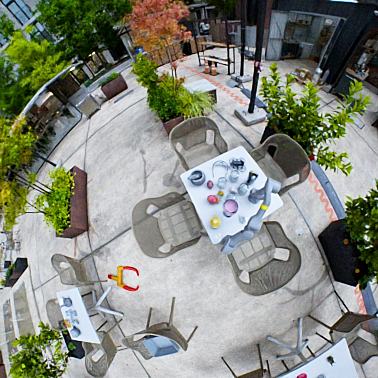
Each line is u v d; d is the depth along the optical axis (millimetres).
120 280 1637
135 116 3015
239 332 1094
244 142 2030
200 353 1048
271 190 542
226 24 1489
